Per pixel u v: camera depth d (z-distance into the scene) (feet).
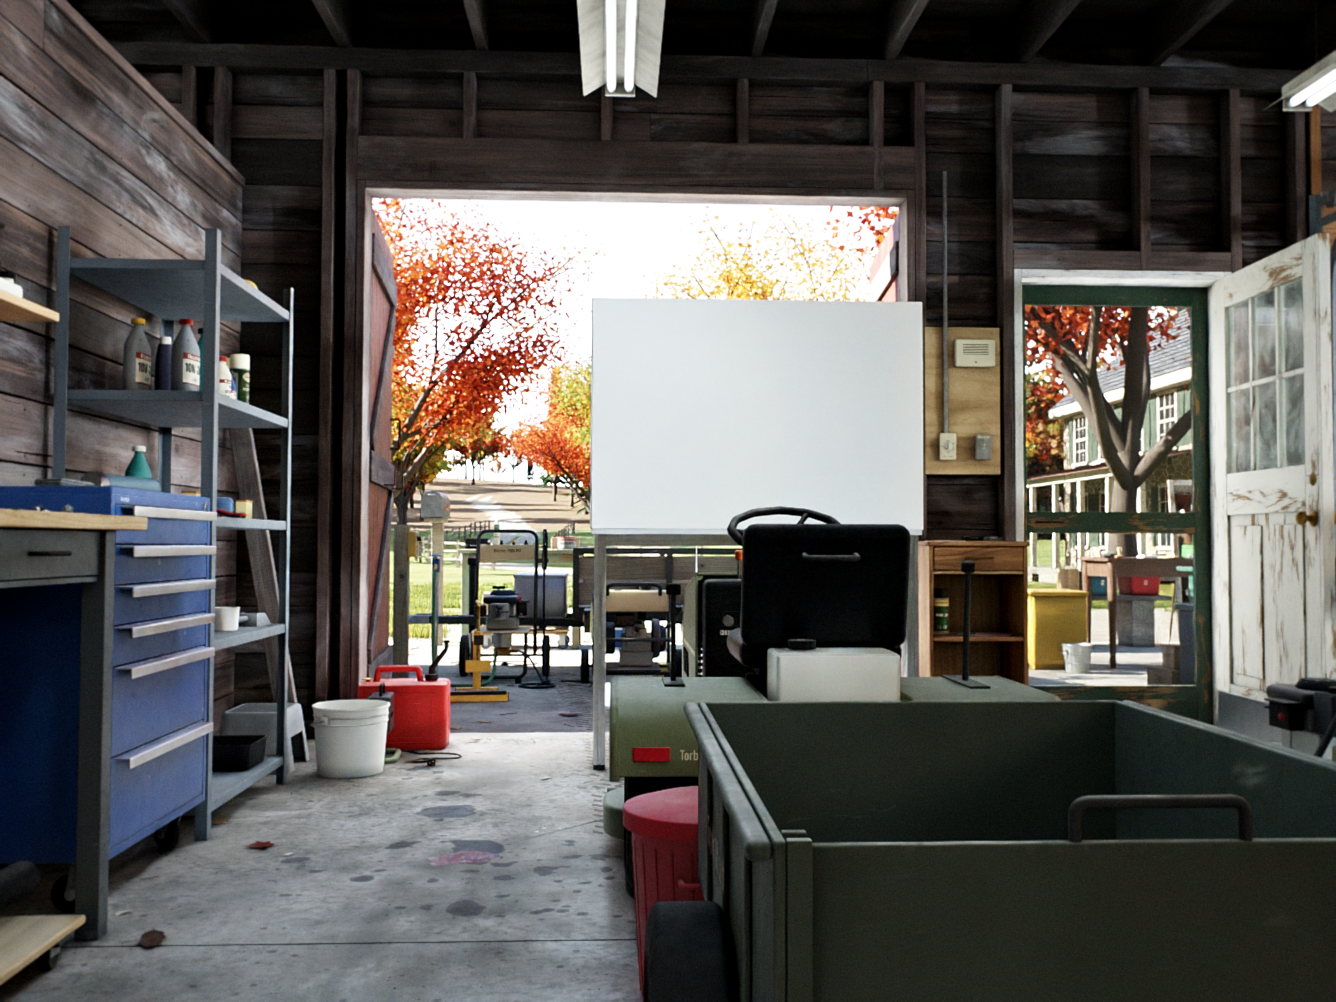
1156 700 18.515
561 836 11.601
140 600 9.678
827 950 3.607
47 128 11.536
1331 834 4.764
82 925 8.515
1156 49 18.116
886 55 18.035
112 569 8.734
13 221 10.888
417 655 30.398
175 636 10.454
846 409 15.289
